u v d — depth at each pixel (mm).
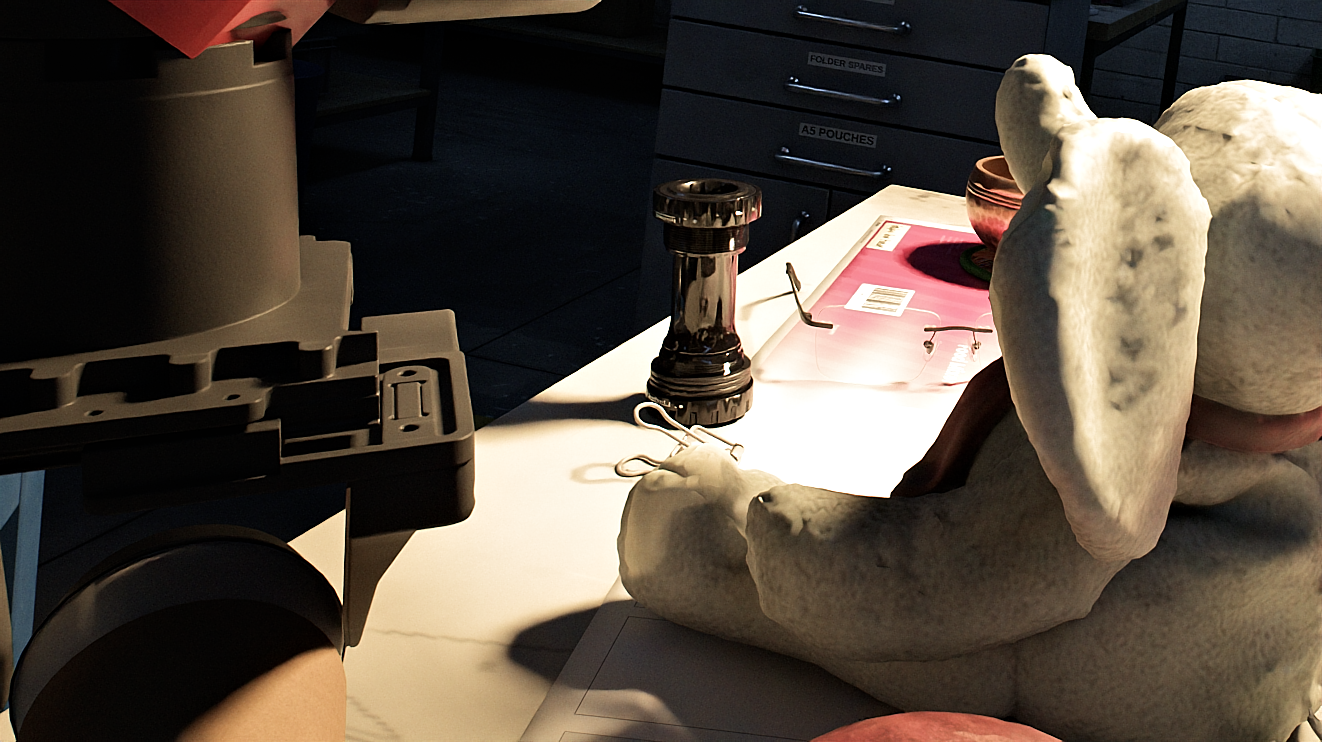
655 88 5960
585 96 5590
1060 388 313
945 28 2625
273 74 278
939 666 391
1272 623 403
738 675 420
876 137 2662
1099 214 334
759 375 654
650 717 394
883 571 370
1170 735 390
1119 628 385
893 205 1010
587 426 577
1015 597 368
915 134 2649
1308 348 366
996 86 2614
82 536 2002
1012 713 401
